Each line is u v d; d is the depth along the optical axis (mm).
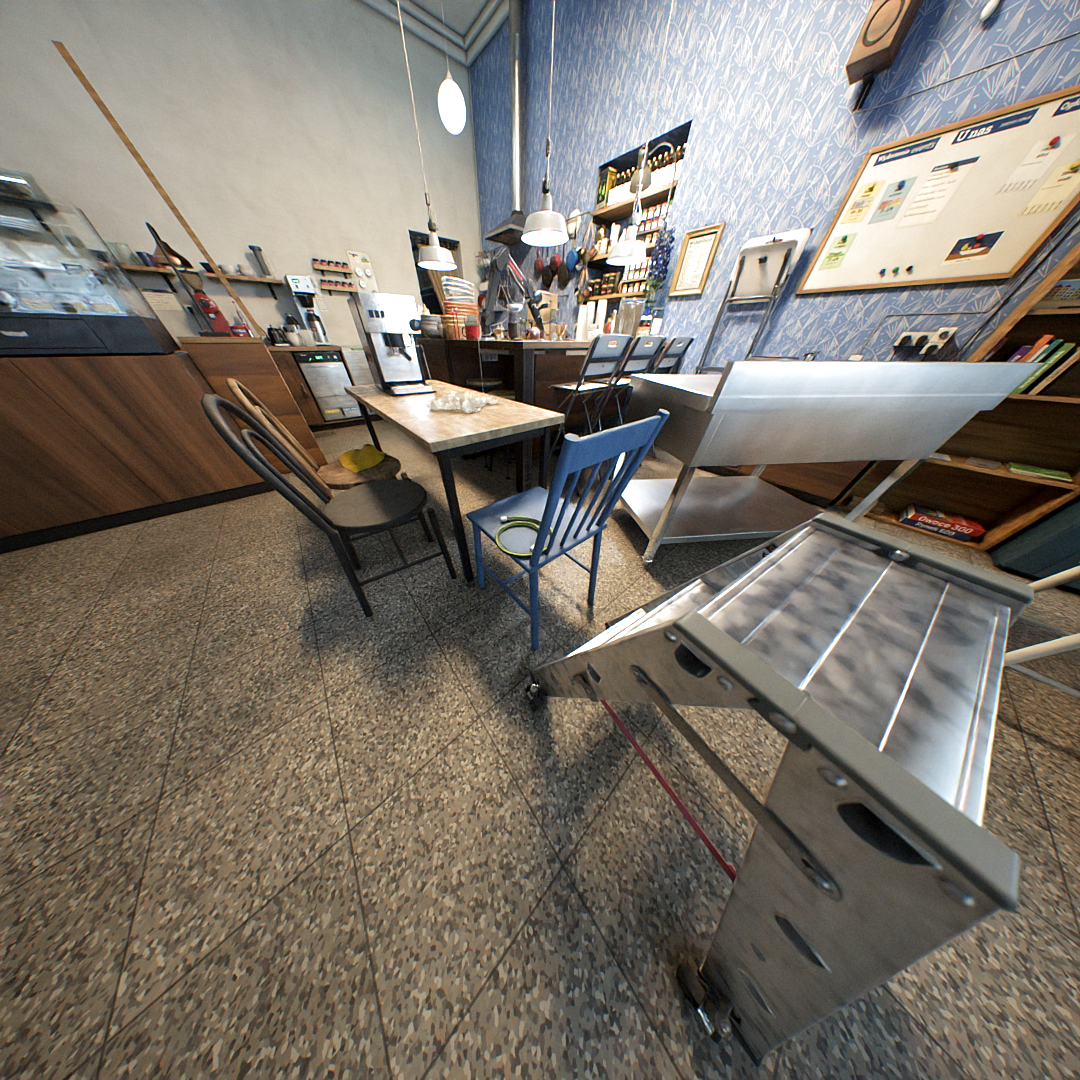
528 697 814
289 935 528
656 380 1165
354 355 3201
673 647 272
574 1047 447
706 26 1670
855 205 1523
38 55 1755
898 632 268
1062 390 1301
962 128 1245
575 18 2114
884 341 1635
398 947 519
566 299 3144
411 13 2505
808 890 228
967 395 909
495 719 831
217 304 2674
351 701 868
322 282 3042
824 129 1509
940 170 1317
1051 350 1192
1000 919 551
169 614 1129
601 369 1621
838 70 1414
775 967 300
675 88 1866
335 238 2940
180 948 516
